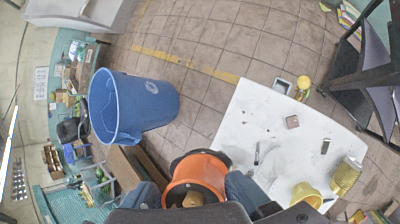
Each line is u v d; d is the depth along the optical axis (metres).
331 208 0.774
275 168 0.354
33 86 1.343
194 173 0.098
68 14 0.812
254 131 0.377
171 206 0.086
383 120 0.195
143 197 0.063
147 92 1.038
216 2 1.212
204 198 0.084
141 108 0.942
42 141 1.956
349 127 0.770
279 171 0.349
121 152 1.345
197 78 1.370
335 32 0.740
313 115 0.303
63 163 2.188
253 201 0.052
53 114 2.387
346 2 0.357
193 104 1.410
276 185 0.353
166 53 1.515
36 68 1.285
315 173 0.299
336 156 0.268
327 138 0.284
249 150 0.386
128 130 0.892
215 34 1.254
